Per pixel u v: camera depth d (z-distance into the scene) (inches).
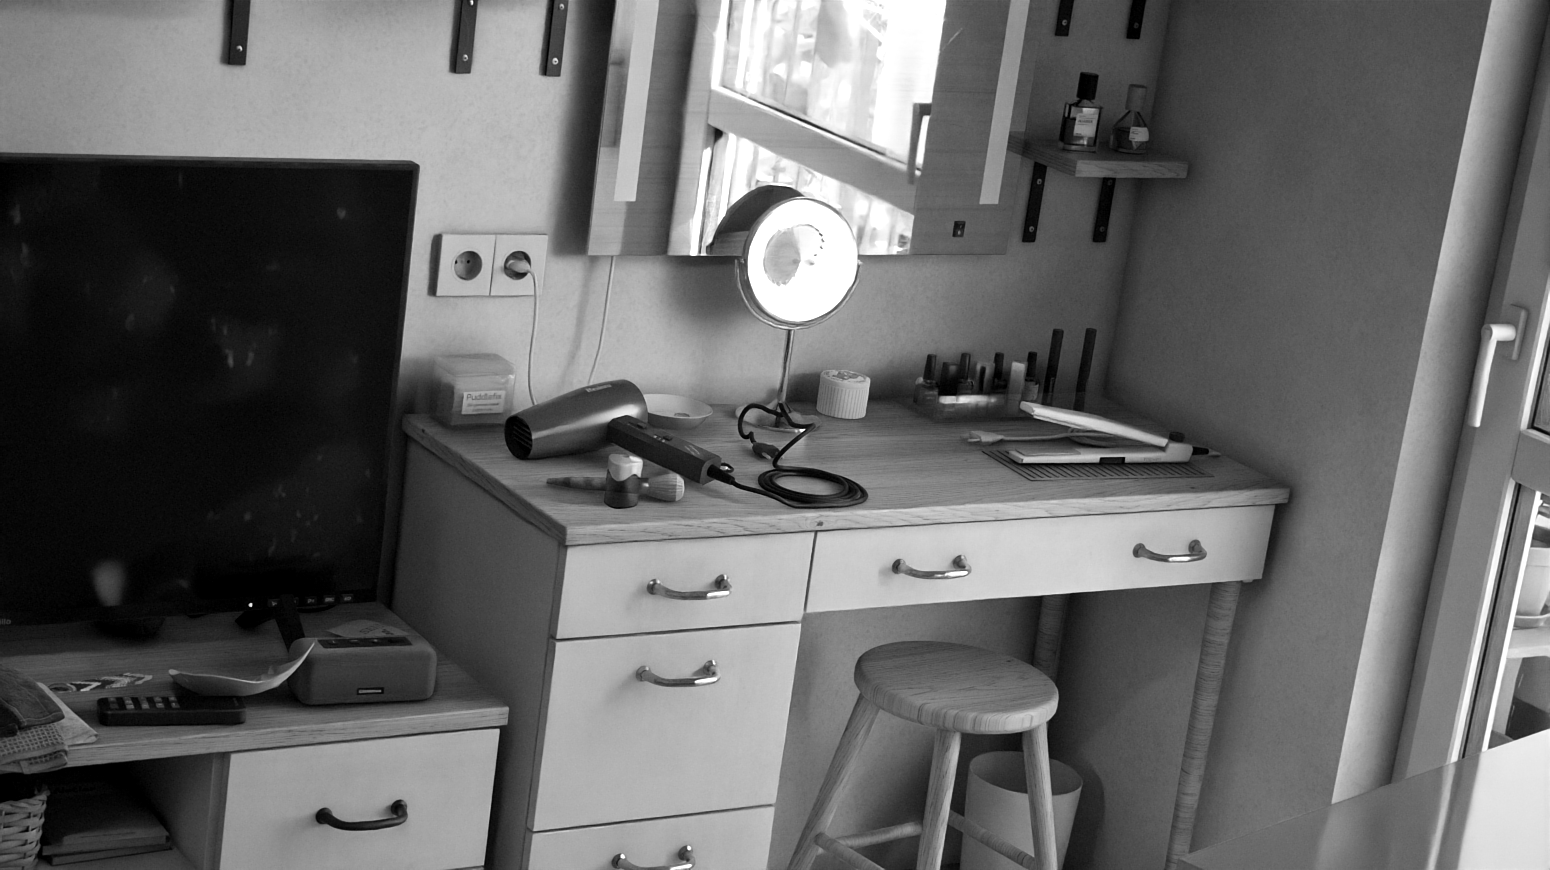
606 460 158.71
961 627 186.35
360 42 154.28
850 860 172.02
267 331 147.06
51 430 143.06
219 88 151.24
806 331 173.67
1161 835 183.70
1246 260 175.08
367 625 156.17
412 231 149.37
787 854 184.87
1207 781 179.95
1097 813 188.74
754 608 155.33
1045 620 187.24
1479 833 110.49
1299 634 172.75
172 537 147.89
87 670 148.01
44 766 137.40
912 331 177.50
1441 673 168.09
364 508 152.75
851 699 183.69
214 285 144.94
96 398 143.70
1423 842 108.94
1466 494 165.92
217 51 150.60
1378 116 165.78
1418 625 170.36
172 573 148.49
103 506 145.57
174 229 143.06
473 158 159.50
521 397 165.43
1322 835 108.25
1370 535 167.65
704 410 167.73
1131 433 169.93
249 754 143.95
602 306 166.26
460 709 149.43
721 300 170.08
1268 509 171.53
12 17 144.99
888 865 189.27
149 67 149.10
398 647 148.41
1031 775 172.12
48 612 145.85
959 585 161.78
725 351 171.27
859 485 159.64
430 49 156.35
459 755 149.96
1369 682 169.78
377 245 148.62
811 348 174.21
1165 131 180.54
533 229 162.61
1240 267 175.53
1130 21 178.30
